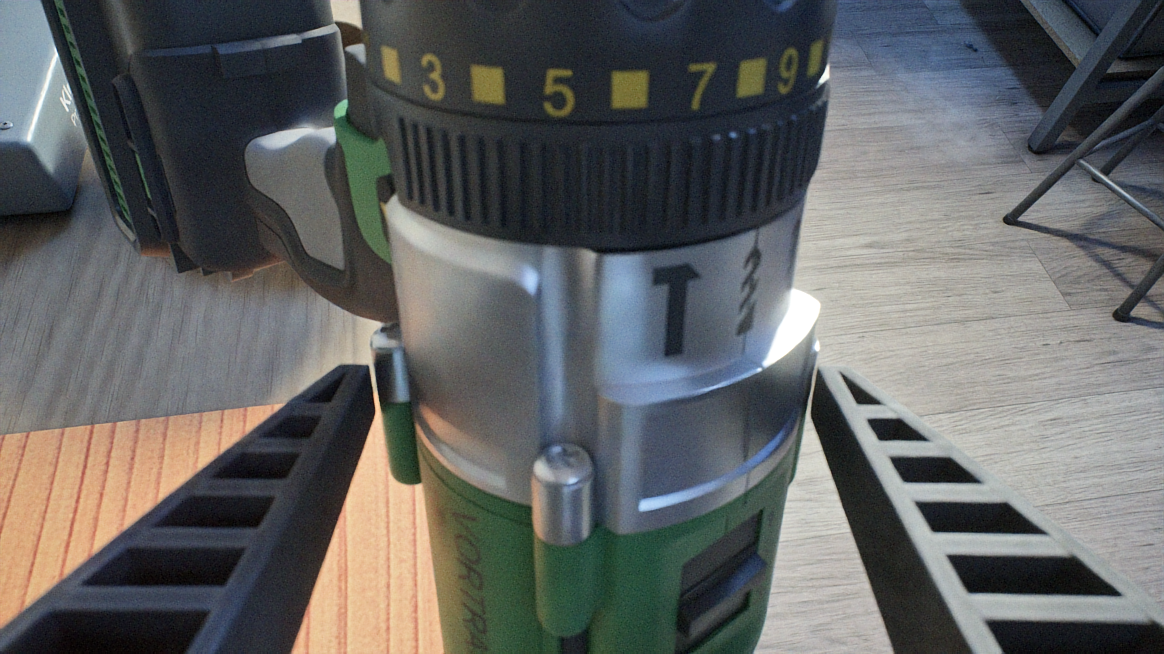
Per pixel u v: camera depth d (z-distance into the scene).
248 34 0.193
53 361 0.420
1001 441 1.460
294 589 0.091
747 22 0.076
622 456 0.093
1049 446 1.460
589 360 0.091
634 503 0.097
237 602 0.078
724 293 0.091
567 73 0.075
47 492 0.377
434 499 0.118
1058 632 0.076
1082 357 1.581
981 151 1.924
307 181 0.175
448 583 0.125
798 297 0.110
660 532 0.101
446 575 0.125
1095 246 1.760
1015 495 0.092
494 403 0.097
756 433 0.103
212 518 0.095
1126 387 1.546
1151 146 1.967
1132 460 1.453
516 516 0.105
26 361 0.419
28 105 0.442
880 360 1.549
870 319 1.607
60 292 0.446
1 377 0.413
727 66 0.077
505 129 0.078
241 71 0.191
